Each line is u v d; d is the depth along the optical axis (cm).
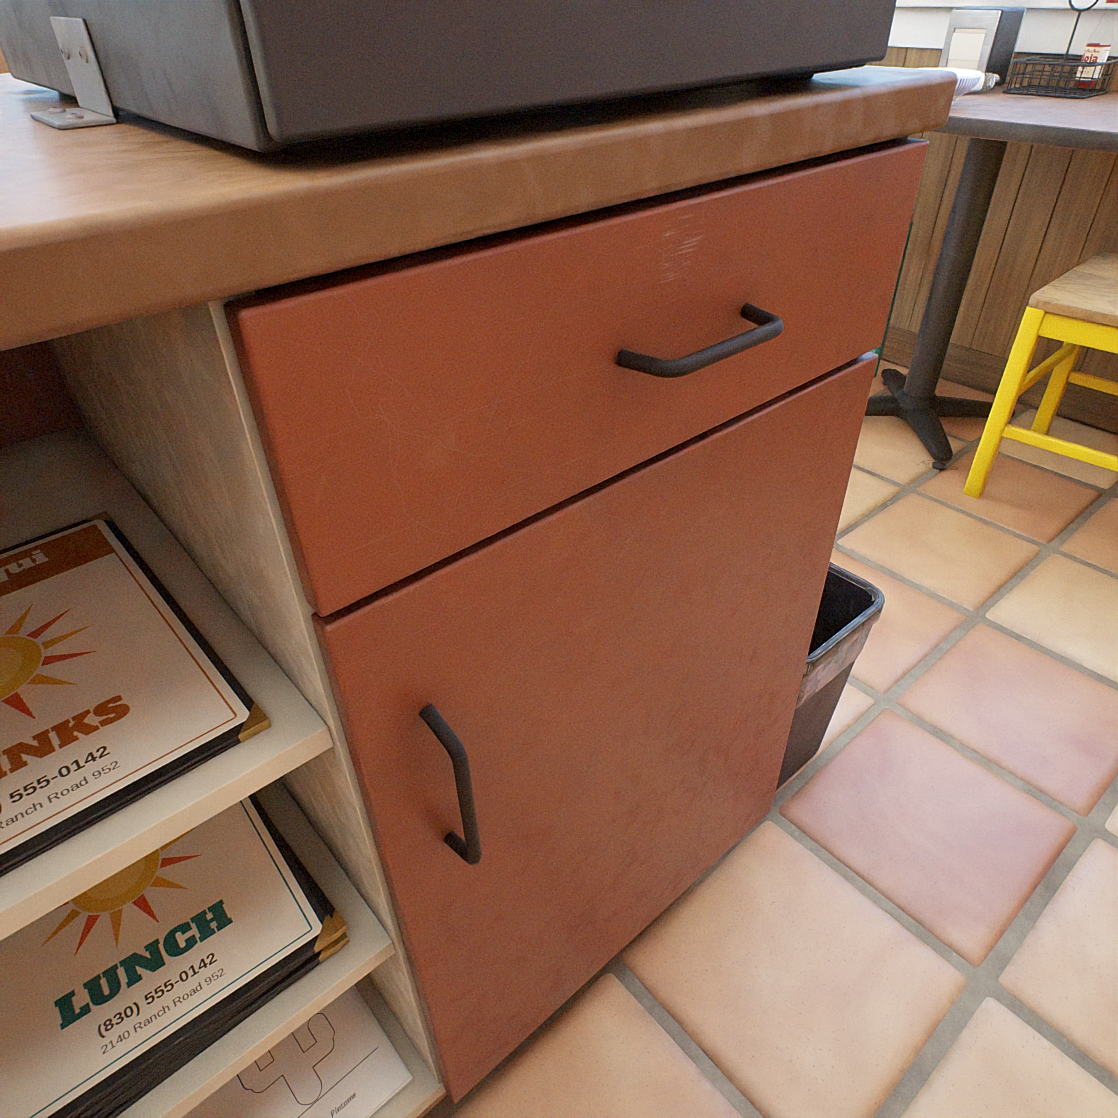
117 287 25.5
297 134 28.1
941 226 213.1
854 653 105.1
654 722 67.0
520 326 37.7
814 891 102.7
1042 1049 87.3
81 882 38.7
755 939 97.8
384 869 52.4
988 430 168.8
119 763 42.5
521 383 39.4
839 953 96.2
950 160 204.7
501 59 31.9
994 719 125.5
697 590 61.5
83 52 38.7
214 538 48.4
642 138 37.2
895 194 54.6
